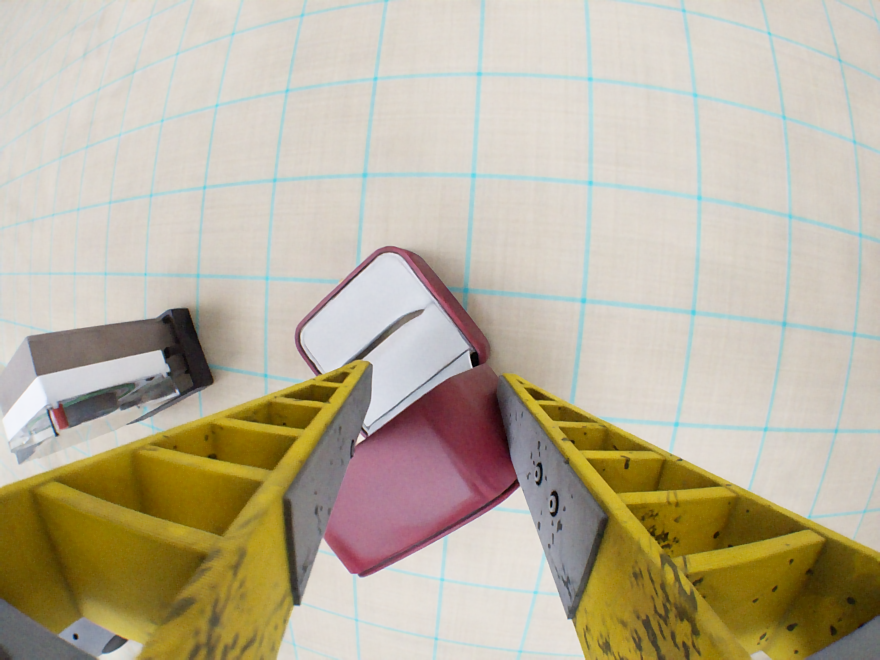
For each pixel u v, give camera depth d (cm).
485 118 16.6
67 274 23.8
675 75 14.5
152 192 20.9
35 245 24.9
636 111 15.2
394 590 20.3
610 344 16.7
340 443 7.6
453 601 19.6
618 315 16.5
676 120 14.8
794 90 13.1
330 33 17.5
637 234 15.9
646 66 14.8
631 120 15.3
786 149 13.7
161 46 19.9
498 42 16.0
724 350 15.6
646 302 16.1
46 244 24.3
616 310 16.5
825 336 14.3
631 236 16.0
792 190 13.9
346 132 17.9
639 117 15.2
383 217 18.0
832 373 14.3
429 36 16.6
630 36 14.7
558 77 15.7
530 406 9.0
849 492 14.4
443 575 19.5
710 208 15.0
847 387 14.1
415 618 20.3
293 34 17.9
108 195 21.9
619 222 16.0
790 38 12.5
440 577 19.6
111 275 22.4
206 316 20.7
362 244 18.4
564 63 15.5
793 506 15.3
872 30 10.6
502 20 15.8
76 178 22.7
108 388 14.7
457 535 19.1
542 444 7.4
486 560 18.9
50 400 11.2
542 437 7.5
